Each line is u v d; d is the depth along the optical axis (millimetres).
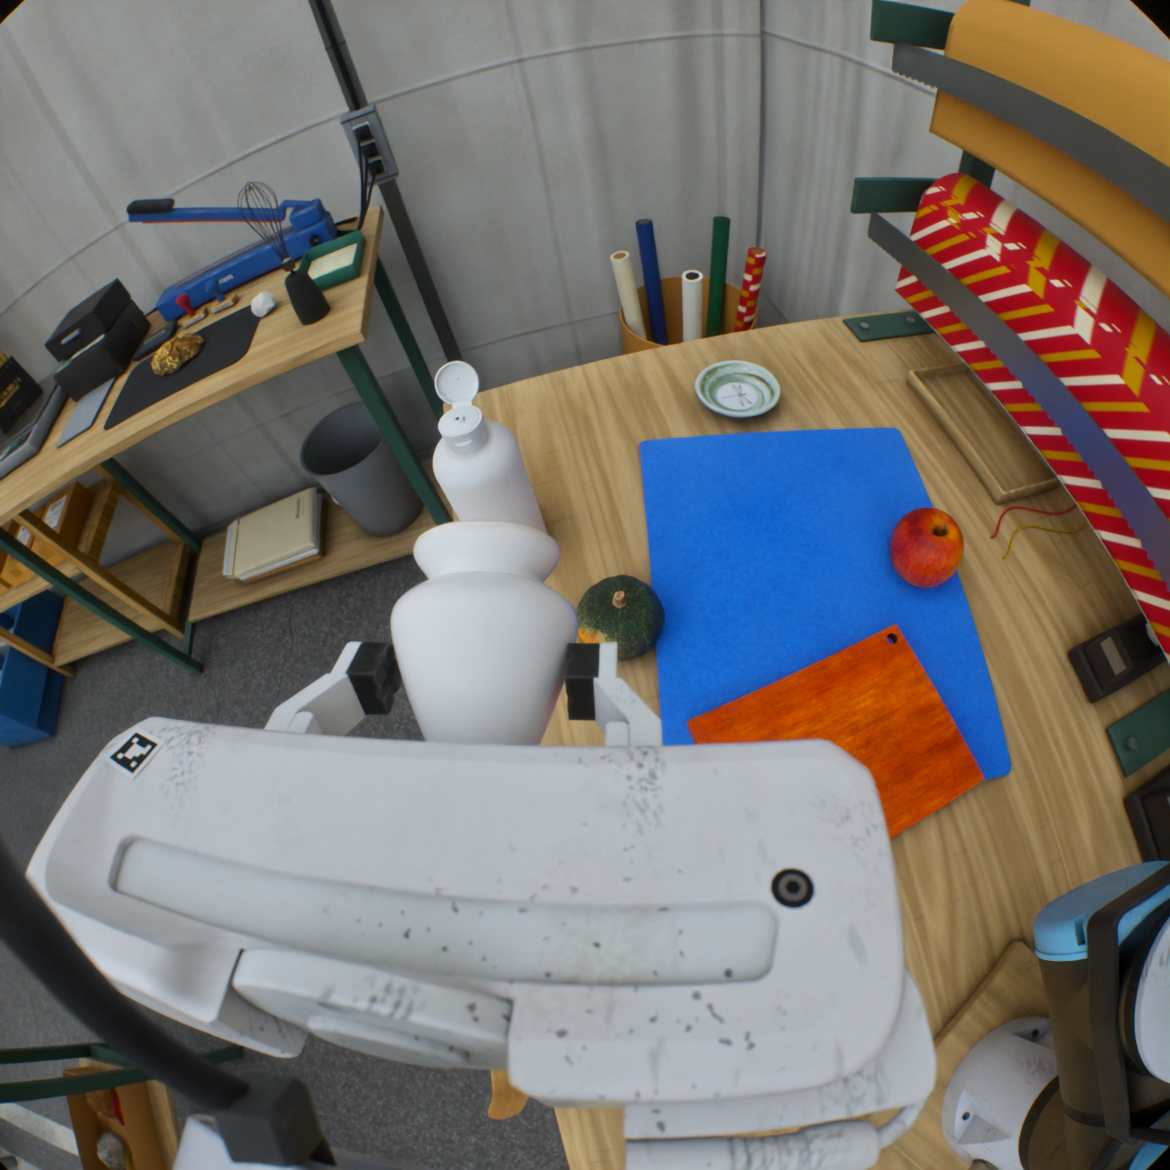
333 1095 931
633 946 85
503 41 822
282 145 898
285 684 1504
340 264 871
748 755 115
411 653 155
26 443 801
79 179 749
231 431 1539
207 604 1577
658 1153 61
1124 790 329
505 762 117
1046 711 382
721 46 879
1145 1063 100
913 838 361
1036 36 199
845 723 402
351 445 1517
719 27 836
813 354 627
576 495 567
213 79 708
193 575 1789
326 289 838
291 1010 77
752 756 114
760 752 115
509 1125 879
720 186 1214
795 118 945
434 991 69
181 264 1044
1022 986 272
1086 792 340
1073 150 217
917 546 412
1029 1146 156
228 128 816
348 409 1426
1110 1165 95
